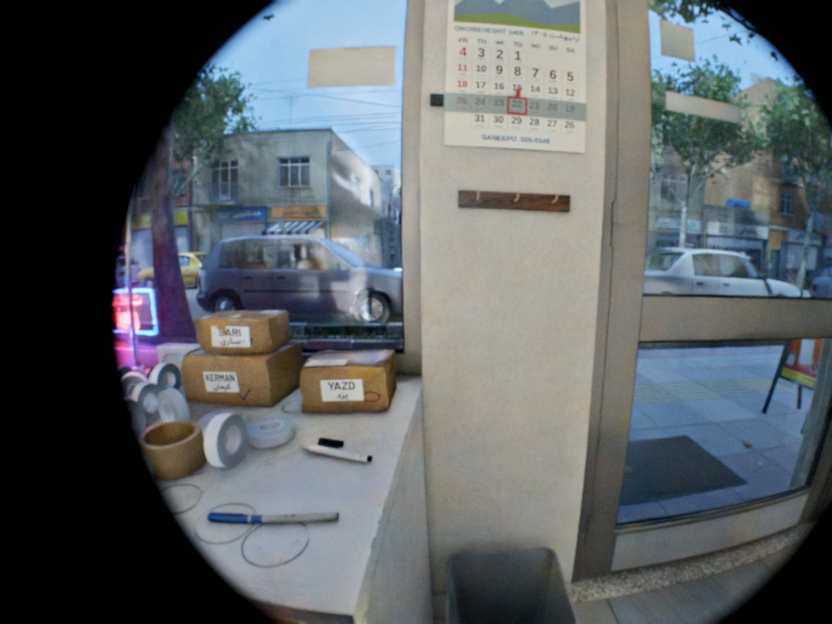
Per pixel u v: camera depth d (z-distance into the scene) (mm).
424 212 691
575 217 726
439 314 727
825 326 938
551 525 843
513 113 670
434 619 841
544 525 841
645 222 823
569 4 646
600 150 709
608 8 723
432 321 728
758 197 864
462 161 683
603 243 809
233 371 582
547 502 830
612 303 847
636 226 822
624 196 807
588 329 769
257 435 459
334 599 243
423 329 729
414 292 783
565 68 669
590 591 935
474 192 684
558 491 828
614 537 966
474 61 649
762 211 872
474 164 687
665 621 805
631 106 775
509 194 692
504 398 773
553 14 647
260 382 591
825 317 933
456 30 634
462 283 722
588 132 700
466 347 745
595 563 976
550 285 743
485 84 659
